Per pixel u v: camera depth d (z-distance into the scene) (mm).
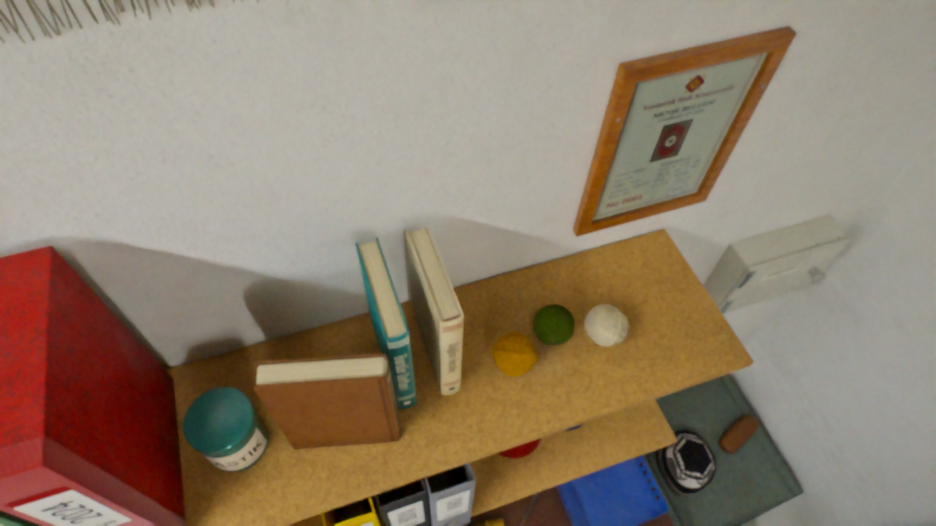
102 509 648
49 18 505
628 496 1710
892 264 1388
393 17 609
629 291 1069
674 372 983
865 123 1090
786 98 947
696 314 1045
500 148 820
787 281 1402
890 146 1195
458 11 628
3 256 656
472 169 836
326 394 744
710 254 1323
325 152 723
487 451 906
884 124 1116
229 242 792
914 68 999
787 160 1104
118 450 691
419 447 908
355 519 927
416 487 1182
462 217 916
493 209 926
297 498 864
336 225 835
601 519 1674
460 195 872
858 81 975
